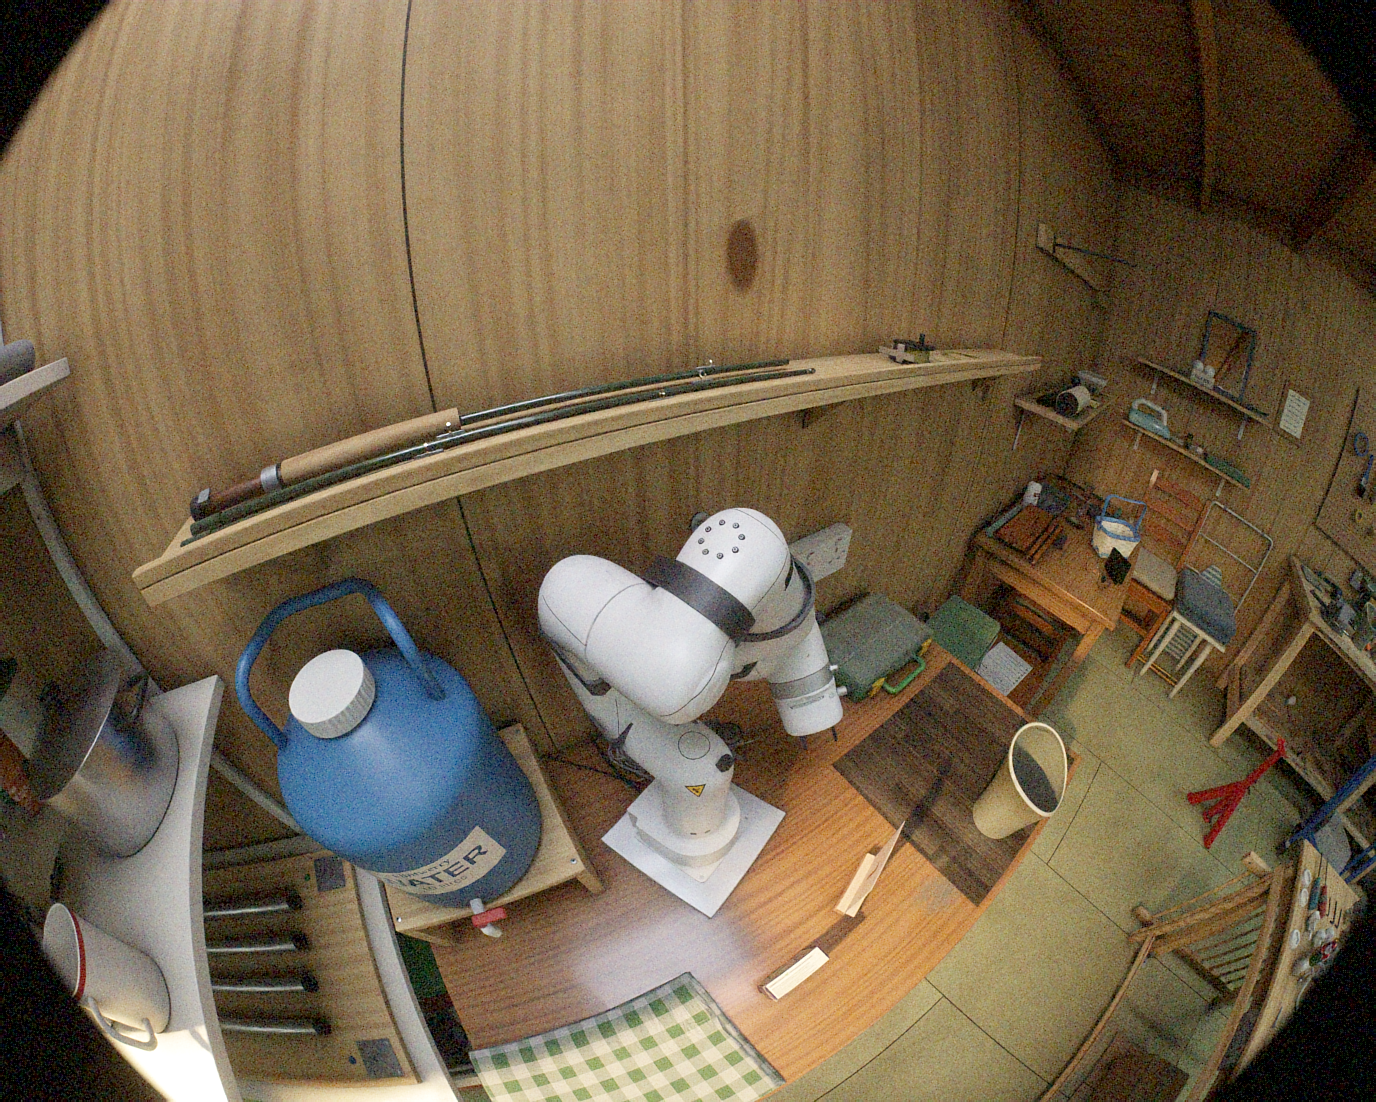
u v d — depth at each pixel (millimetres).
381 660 340
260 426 265
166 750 176
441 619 458
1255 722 757
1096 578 1079
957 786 579
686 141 348
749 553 288
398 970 300
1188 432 1312
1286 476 782
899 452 819
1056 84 576
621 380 451
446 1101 143
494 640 513
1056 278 974
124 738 125
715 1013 322
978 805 520
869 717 725
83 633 156
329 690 256
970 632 1087
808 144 410
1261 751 736
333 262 247
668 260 411
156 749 162
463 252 307
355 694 258
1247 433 974
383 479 252
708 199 395
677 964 388
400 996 266
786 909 451
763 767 657
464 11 173
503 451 294
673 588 283
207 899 232
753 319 500
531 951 386
